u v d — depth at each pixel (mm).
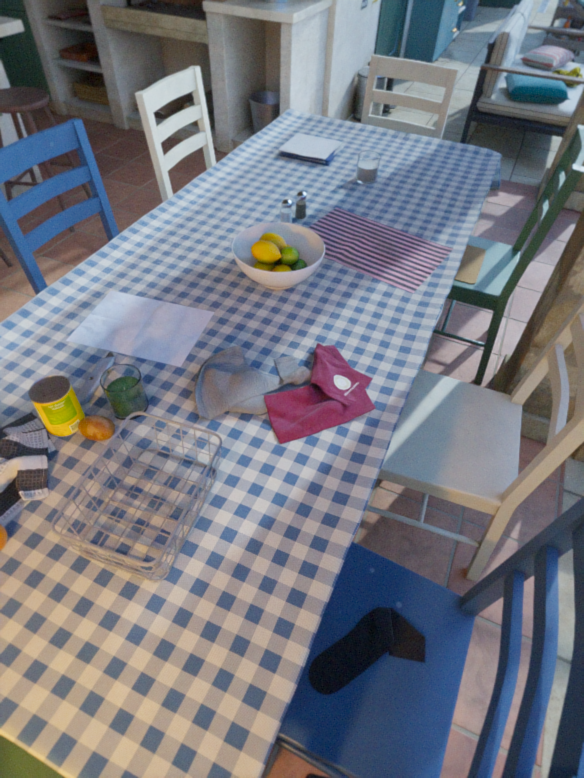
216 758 645
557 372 1244
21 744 640
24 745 640
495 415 1455
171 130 2014
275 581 806
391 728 922
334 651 1005
